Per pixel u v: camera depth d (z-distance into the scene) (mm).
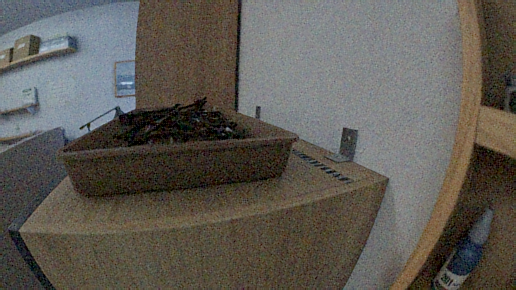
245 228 126
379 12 159
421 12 113
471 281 72
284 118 388
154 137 172
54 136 674
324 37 253
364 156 216
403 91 157
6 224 281
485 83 59
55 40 1193
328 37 245
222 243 123
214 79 596
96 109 1789
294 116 355
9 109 1215
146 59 501
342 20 214
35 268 73
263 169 169
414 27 127
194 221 114
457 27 84
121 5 1532
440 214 75
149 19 464
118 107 1450
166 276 115
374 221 198
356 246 200
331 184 169
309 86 304
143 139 152
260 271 147
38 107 1442
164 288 118
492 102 69
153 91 539
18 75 1177
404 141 164
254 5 463
